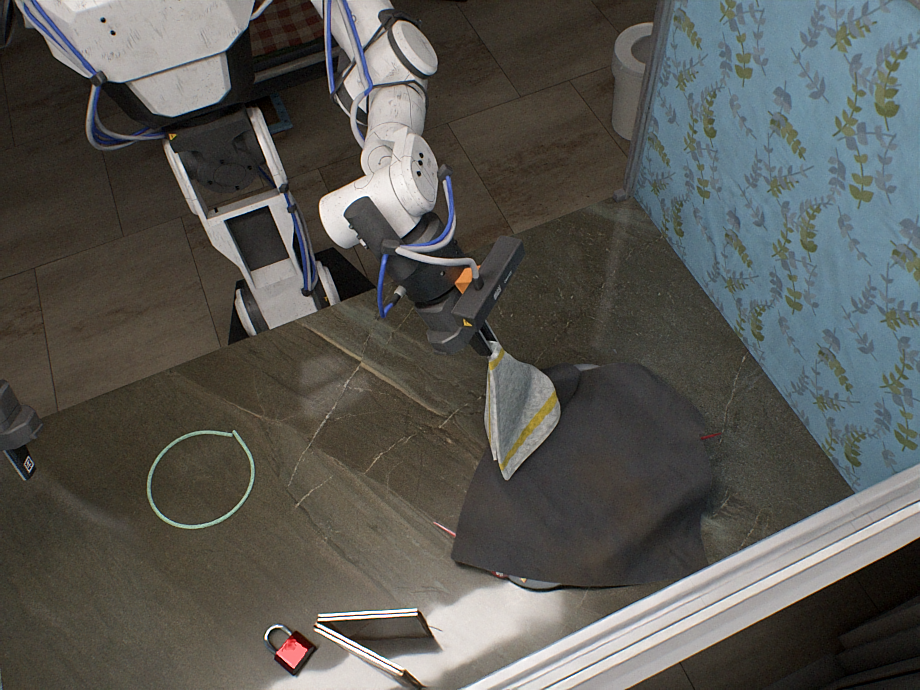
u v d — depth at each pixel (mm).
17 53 2920
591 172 2458
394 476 1208
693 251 1340
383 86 929
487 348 957
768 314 1191
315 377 1307
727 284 1273
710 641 866
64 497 1218
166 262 2358
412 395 1280
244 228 1368
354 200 800
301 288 1442
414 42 942
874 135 846
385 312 850
